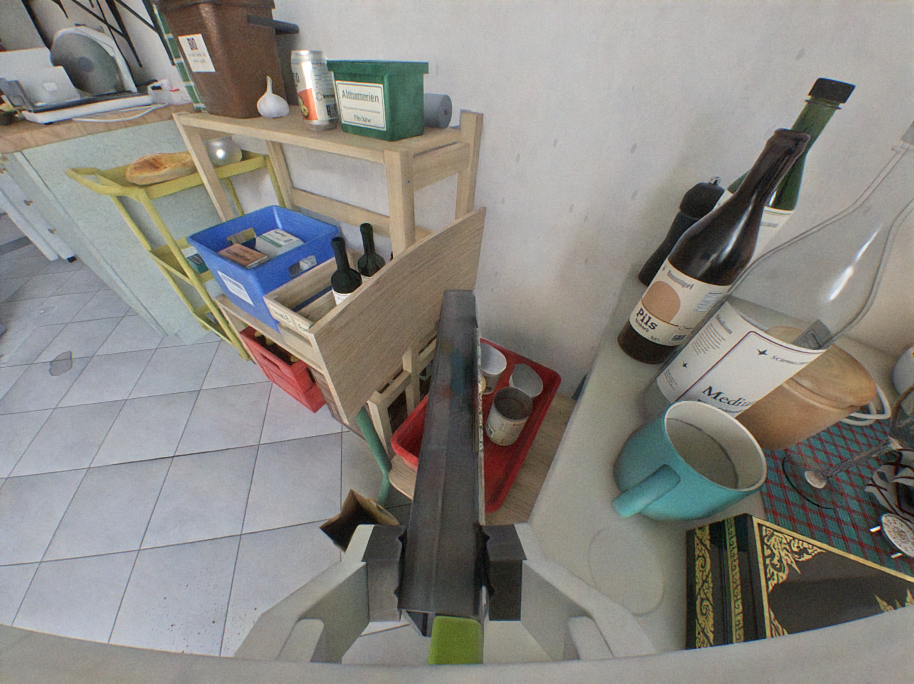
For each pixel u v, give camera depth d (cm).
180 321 129.8
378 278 35.5
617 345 40.2
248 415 113.6
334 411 106.4
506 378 71.3
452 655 6.0
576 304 70.1
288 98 79.5
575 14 40.5
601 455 29.1
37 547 78.7
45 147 76.6
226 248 84.4
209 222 122.9
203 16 49.0
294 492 94.8
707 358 24.1
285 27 57.8
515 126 54.5
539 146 54.3
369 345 39.2
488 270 78.4
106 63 87.7
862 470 27.5
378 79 42.1
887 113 29.1
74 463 97.0
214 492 93.5
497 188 63.8
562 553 23.2
